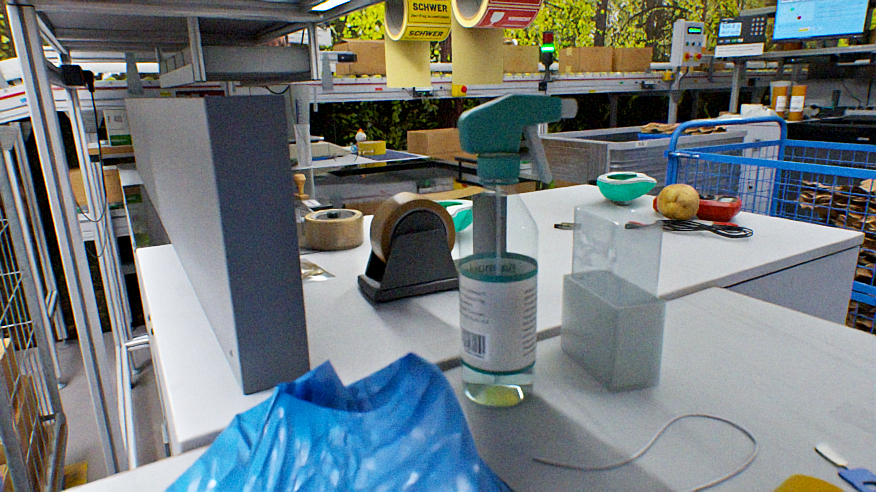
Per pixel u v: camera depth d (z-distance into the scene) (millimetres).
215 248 504
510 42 3501
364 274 758
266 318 488
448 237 731
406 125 3759
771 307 682
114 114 2023
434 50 3744
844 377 518
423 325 632
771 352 569
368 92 2957
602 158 2531
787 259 848
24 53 1007
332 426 360
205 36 1764
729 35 3942
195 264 688
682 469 400
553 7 4165
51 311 2571
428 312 668
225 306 506
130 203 1414
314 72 1335
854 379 515
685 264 820
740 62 4190
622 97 4735
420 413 339
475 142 435
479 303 457
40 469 1661
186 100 516
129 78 2386
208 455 364
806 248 883
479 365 472
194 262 695
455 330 616
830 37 3591
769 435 436
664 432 443
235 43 1821
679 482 387
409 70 1145
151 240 1043
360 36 3465
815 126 3334
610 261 843
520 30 4060
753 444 426
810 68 4456
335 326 635
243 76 1532
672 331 623
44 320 2426
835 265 938
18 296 2857
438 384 342
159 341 609
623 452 420
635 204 1240
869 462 404
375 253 739
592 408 478
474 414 474
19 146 2652
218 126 434
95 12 1106
